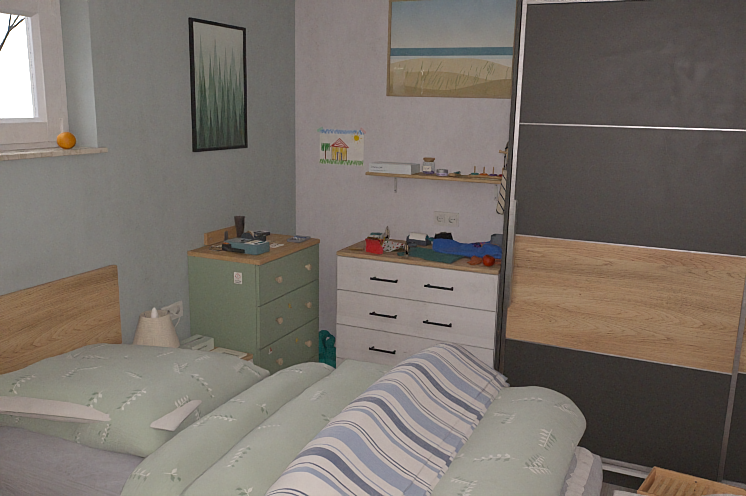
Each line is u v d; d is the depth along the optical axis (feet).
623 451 10.215
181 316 11.194
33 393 6.942
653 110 9.184
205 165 11.351
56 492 6.363
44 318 8.548
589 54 9.386
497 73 11.960
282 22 13.021
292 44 13.429
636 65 9.168
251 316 10.834
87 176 9.102
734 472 9.735
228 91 11.665
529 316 10.429
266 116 12.858
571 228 9.923
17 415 6.861
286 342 11.636
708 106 8.906
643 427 10.026
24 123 8.640
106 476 6.248
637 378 9.930
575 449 7.031
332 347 14.226
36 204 8.420
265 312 10.917
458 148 12.531
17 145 8.648
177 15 10.360
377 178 13.316
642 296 9.689
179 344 10.147
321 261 14.194
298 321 11.945
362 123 13.231
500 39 11.831
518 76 9.824
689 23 8.820
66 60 9.152
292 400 6.984
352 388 7.283
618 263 9.741
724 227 9.092
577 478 6.492
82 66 9.055
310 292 12.238
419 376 6.926
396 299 11.930
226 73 11.563
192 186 11.103
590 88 9.462
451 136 12.543
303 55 13.484
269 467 5.736
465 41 12.087
